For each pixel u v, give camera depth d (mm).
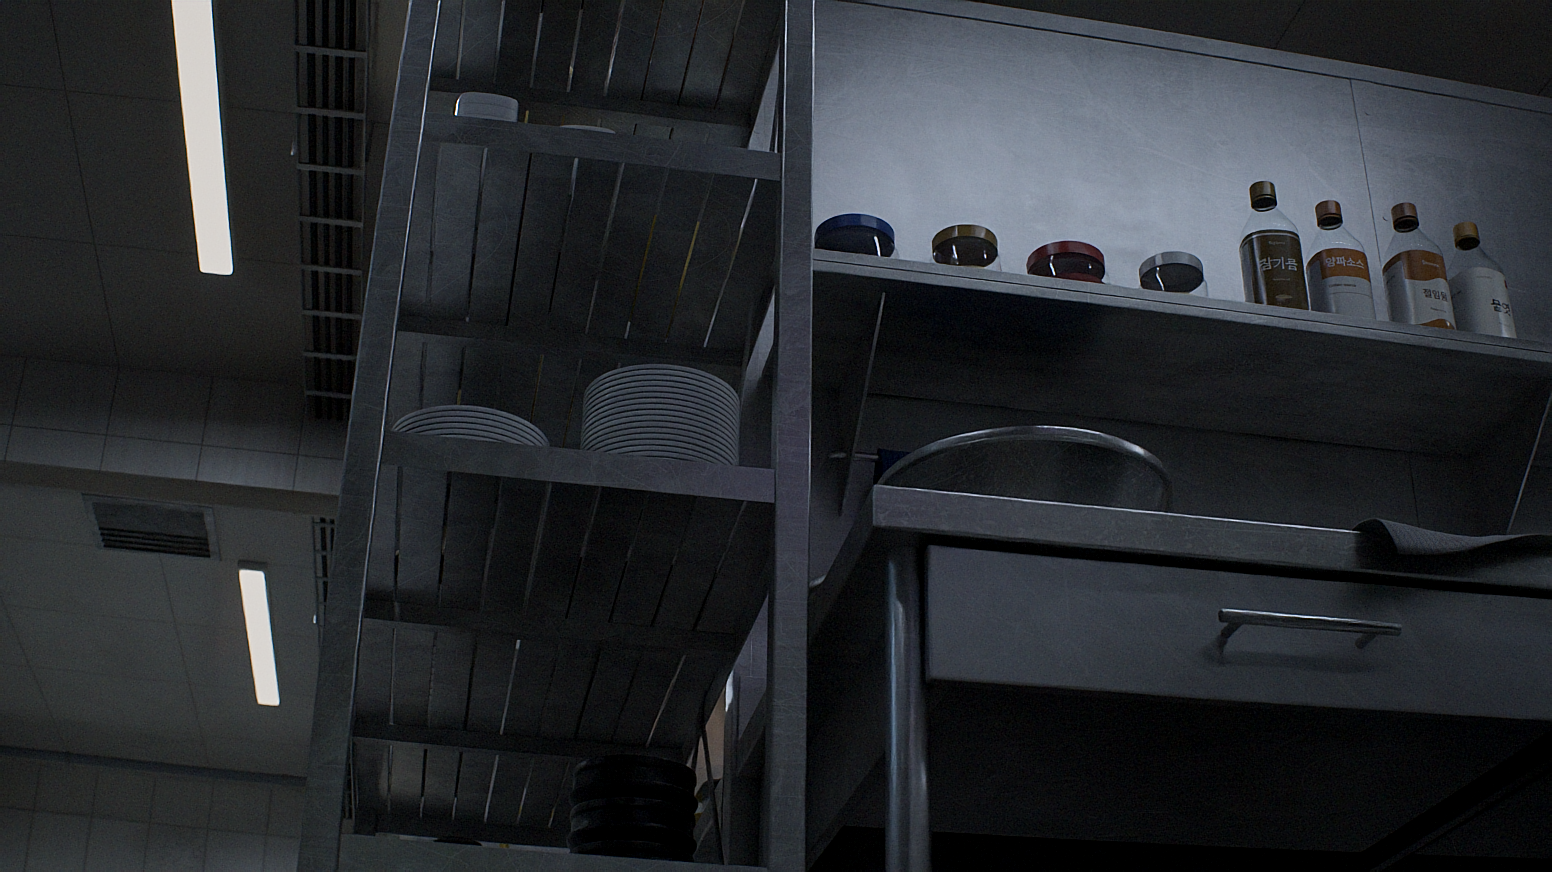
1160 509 1888
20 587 6405
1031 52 2836
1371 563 1732
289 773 8075
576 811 1987
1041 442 1801
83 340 4951
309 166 4106
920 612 1666
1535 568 1763
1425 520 2593
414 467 1747
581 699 2339
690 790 2012
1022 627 1653
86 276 4678
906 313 2348
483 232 2099
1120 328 2368
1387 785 1922
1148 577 1697
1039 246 2679
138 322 4869
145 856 8050
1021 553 1686
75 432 4965
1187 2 3742
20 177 4308
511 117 2093
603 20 2311
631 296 2209
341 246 4399
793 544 1776
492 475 1758
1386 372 2447
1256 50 2921
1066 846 2293
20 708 7490
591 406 1943
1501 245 2844
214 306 4797
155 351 4997
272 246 4557
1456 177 2888
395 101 1915
